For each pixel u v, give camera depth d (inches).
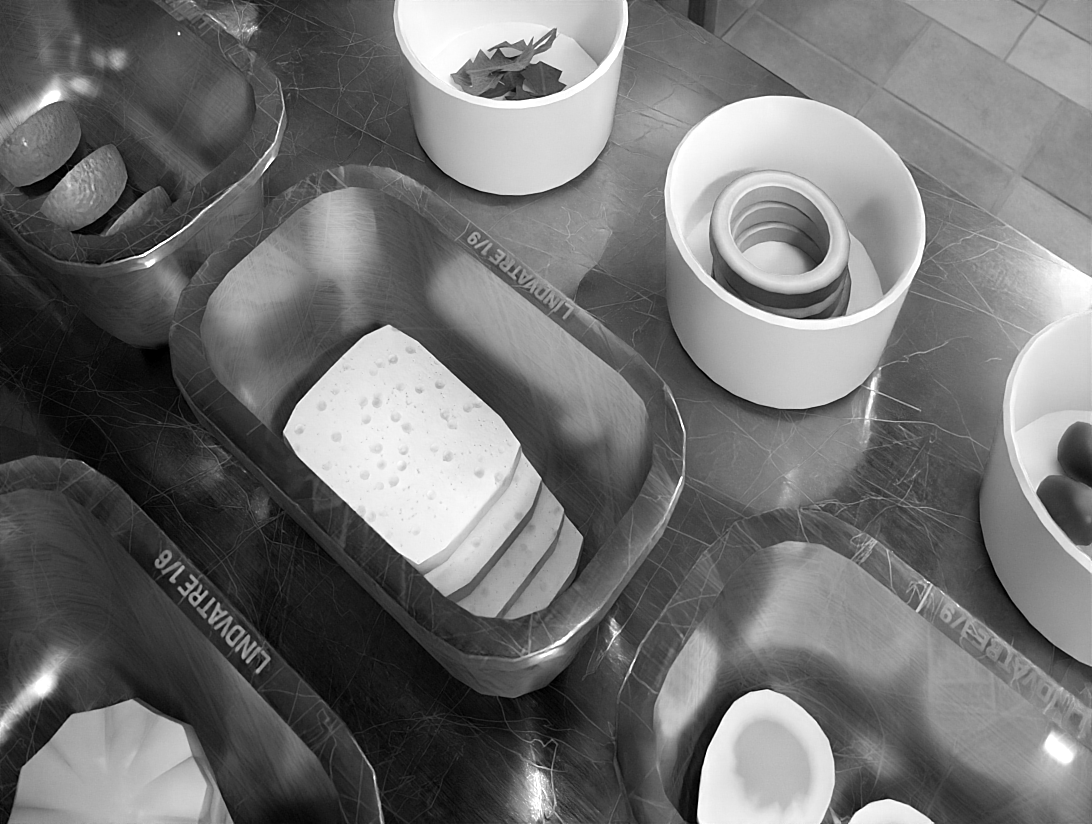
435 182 19.82
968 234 19.73
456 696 15.13
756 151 19.02
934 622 12.92
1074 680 15.61
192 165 19.06
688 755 14.15
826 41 81.94
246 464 13.75
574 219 19.52
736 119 18.50
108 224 18.97
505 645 12.57
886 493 17.00
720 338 16.98
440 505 15.11
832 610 13.84
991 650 12.78
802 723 14.23
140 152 19.60
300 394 16.88
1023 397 16.71
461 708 15.05
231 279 15.15
